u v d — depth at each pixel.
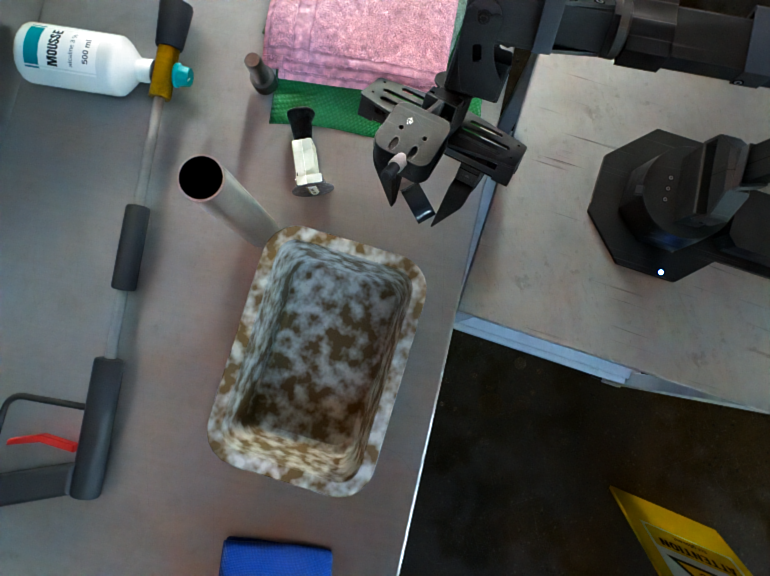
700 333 0.886
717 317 0.888
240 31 0.787
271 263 0.671
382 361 0.723
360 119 0.774
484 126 0.566
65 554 0.734
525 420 1.579
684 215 0.784
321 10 0.756
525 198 0.905
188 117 0.778
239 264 0.762
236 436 0.683
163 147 0.775
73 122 0.779
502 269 0.896
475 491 1.565
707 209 0.740
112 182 0.772
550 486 1.564
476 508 1.561
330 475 0.665
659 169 0.823
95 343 0.755
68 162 0.774
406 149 0.466
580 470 1.567
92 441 0.710
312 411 0.742
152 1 0.791
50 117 0.779
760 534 1.550
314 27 0.754
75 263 0.763
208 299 0.758
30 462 0.743
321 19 0.755
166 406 0.748
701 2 1.669
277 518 0.735
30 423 0.747
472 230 0.763
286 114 0.776
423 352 0.750
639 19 0.466
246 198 0.592
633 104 0.915
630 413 1.578
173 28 0.734
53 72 0.726
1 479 0.712
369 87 0.563
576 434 1.575
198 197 0.567
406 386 0.747
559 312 0.890
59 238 0.766
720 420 1.575
